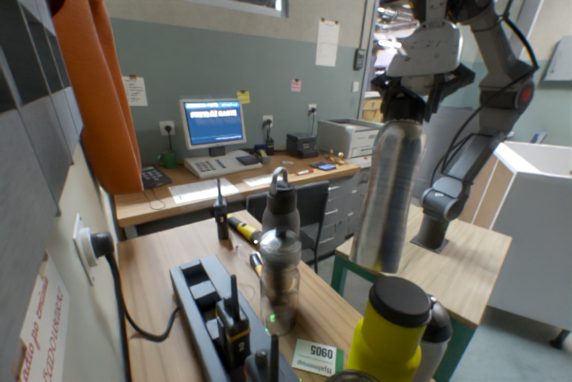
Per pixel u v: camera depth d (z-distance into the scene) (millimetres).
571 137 2699
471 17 458
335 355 449
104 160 686
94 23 665
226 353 387
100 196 810
